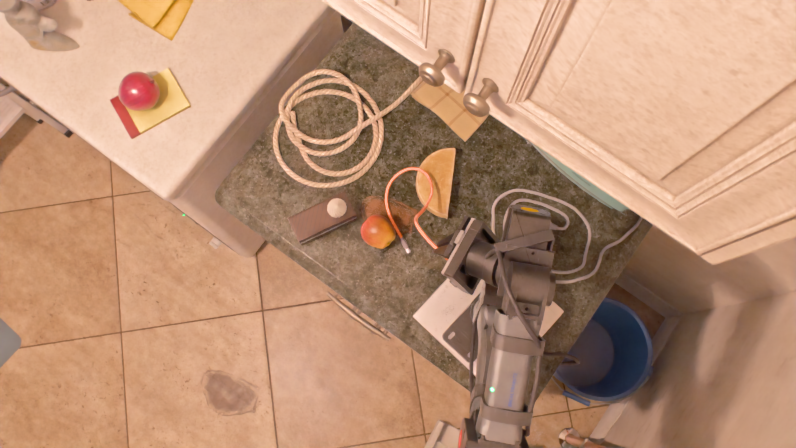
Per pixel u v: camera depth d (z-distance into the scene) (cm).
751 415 132.6
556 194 133.3
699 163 63.7
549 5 56.3
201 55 146.4
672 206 73.3
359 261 130.3
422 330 127.4
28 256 222.7
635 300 219.6
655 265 189.8
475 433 93.5
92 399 212.6
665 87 55.9
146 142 142.0
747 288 164.6
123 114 142.5
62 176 228.8
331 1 84.9
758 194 60.9
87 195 227.4
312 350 216.0
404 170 132.6
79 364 215.0
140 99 136.7
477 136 136.0
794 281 146.7
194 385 213.6
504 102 77.2
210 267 222.0
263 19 148.3
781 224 62.1
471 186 133.7
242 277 221.2
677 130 60.1
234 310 218.8
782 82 46.9
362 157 135.0
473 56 72.5
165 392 213.1
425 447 205.7
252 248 212.2
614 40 54.9
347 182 133.0
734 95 51.2
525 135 81.2
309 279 221.1
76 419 211.2
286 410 211.9
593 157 75.2
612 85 60.6
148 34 147.5
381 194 133.3
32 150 230.9
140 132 141.7
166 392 213.1
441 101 137.1
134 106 137.9
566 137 75.4
